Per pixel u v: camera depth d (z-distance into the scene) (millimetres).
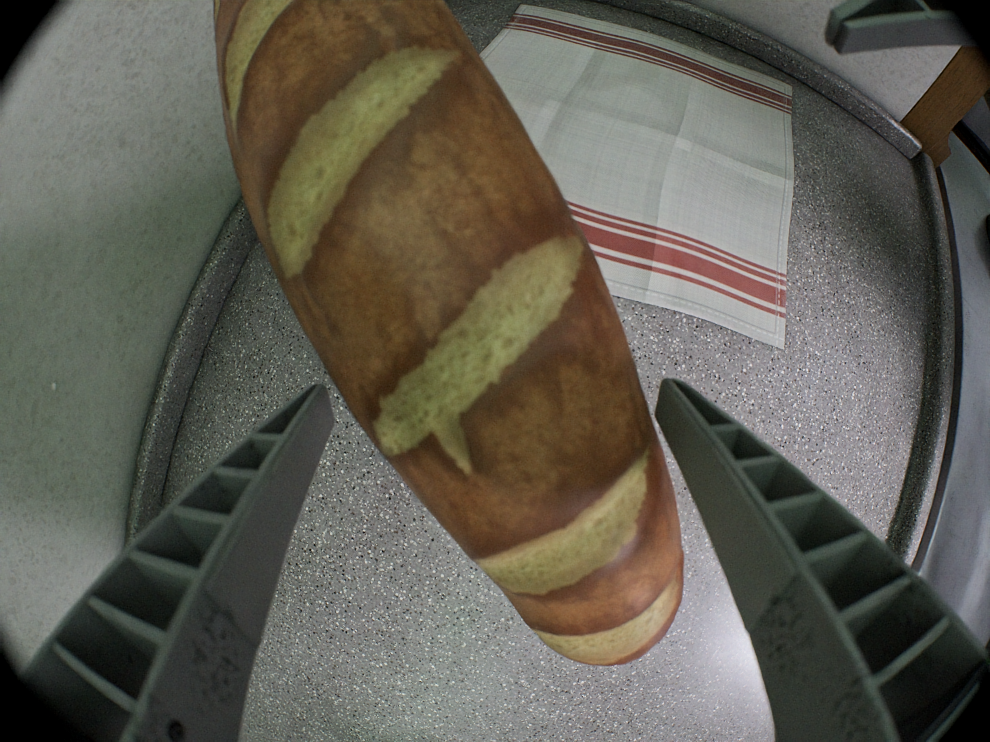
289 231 81
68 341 158
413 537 249
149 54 124
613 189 275
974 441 207
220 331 289
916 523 187
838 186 261
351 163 69
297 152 69
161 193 198
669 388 103
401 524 251
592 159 281
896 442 220
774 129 274
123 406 223
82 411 181
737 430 83
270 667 238
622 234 268
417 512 251
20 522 115
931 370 220
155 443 252
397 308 77
